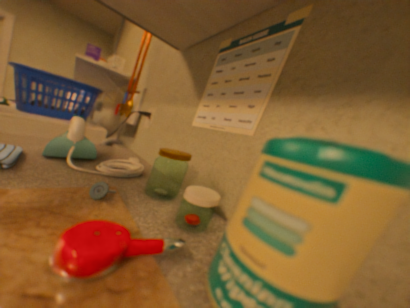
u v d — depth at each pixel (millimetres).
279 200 116
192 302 146
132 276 155
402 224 165
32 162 368
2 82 1847
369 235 101
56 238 177
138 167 486
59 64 2066
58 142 414
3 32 1740
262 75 320
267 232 119
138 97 846
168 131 573
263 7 337
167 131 579
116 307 127
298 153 112
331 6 251
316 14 266
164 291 148
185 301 145
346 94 217
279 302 112
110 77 1058
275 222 116
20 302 116
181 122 519
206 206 237
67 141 424
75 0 1713
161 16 436
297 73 271
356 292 179
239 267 130
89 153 462
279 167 122
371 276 173
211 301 150
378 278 170
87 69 988
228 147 354
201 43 515
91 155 466
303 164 109
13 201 220
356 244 101
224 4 350
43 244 166
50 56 1997
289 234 110
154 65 807
